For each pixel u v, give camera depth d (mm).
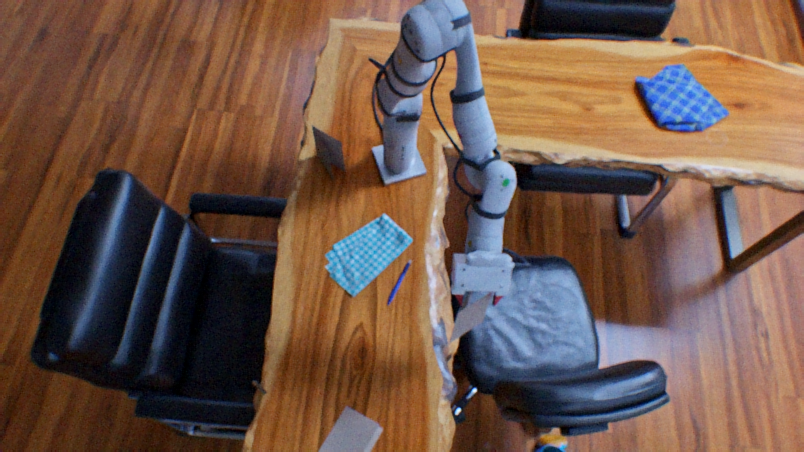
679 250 2379
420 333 1429
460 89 1009
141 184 1444
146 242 1446
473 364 1708
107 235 1326
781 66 1834
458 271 1158
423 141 1685
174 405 1416
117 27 2896
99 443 2016
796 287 2311
